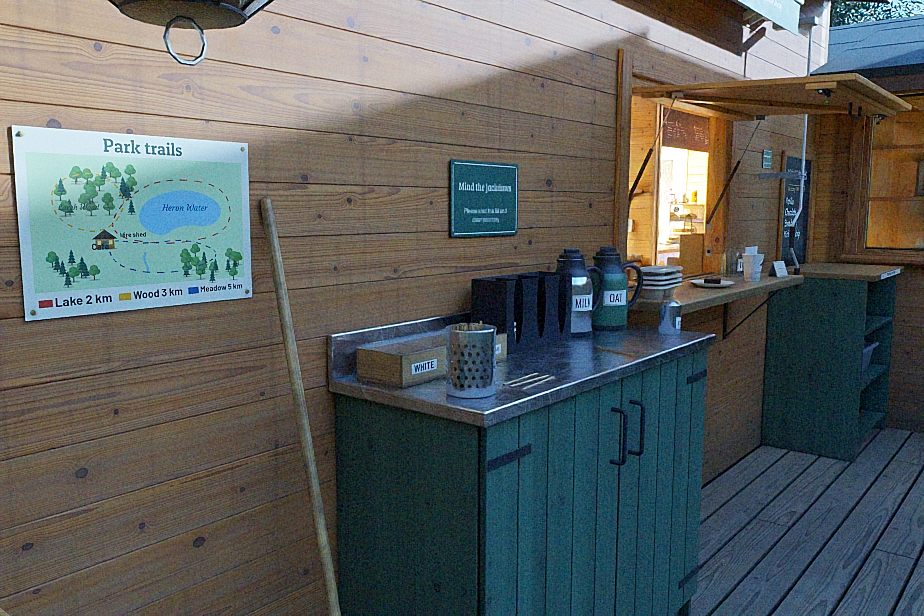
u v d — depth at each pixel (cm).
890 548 288.0
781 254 413.1
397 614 164.3
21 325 119.0
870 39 514.0
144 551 138.3
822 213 457.9
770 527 306.7
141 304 133.6
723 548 287.7
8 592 120.8
